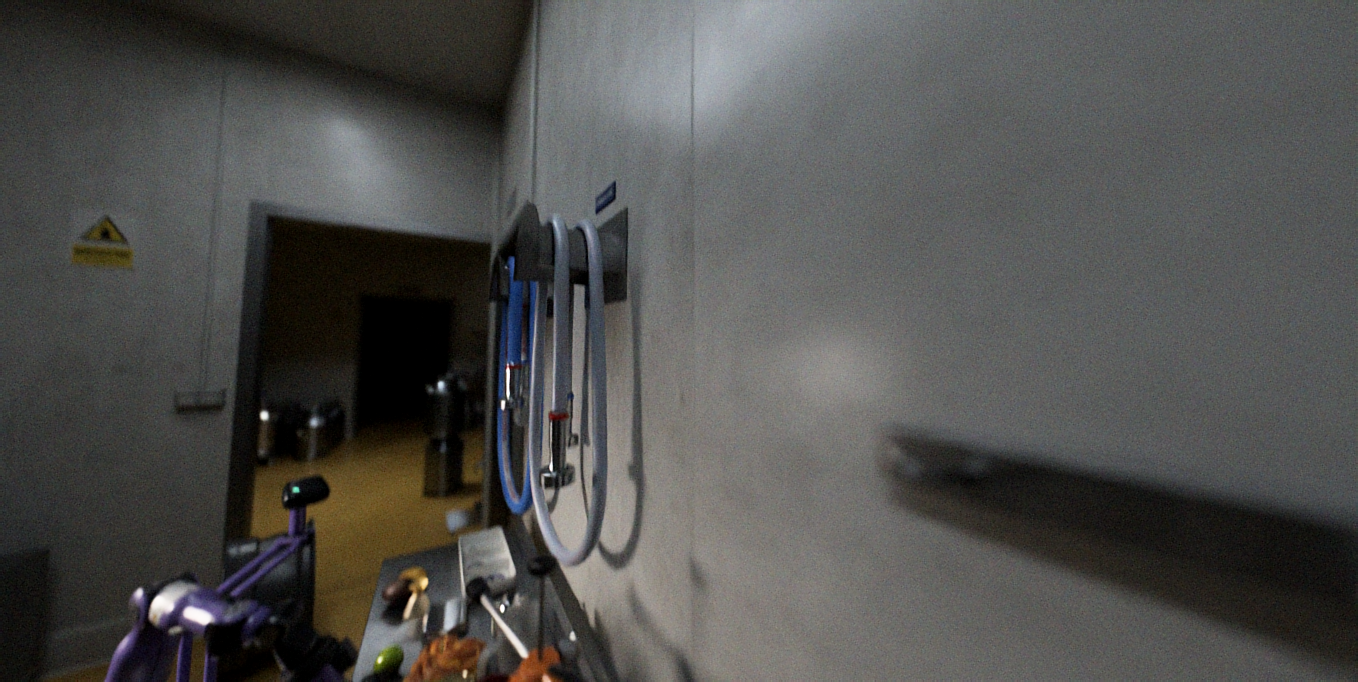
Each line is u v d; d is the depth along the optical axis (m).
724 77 0.526
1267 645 0.170
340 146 2.372
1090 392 0.219
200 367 2.023
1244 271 0.179
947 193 0.286
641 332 0.715
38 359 1.766
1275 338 0.171
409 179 2.548
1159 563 0.196
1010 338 0.251
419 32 2.150
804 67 0.407
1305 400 0.165
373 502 3.607
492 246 2.786
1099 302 0.218
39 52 1.814
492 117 2.836
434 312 11.825
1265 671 0.170
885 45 0.331
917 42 0.308
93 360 1.846
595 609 0.862
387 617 0.967
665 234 0.651
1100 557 0.214
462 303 6.992
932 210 0.294
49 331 1.786
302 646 0.585
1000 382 0.255
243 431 2.089
